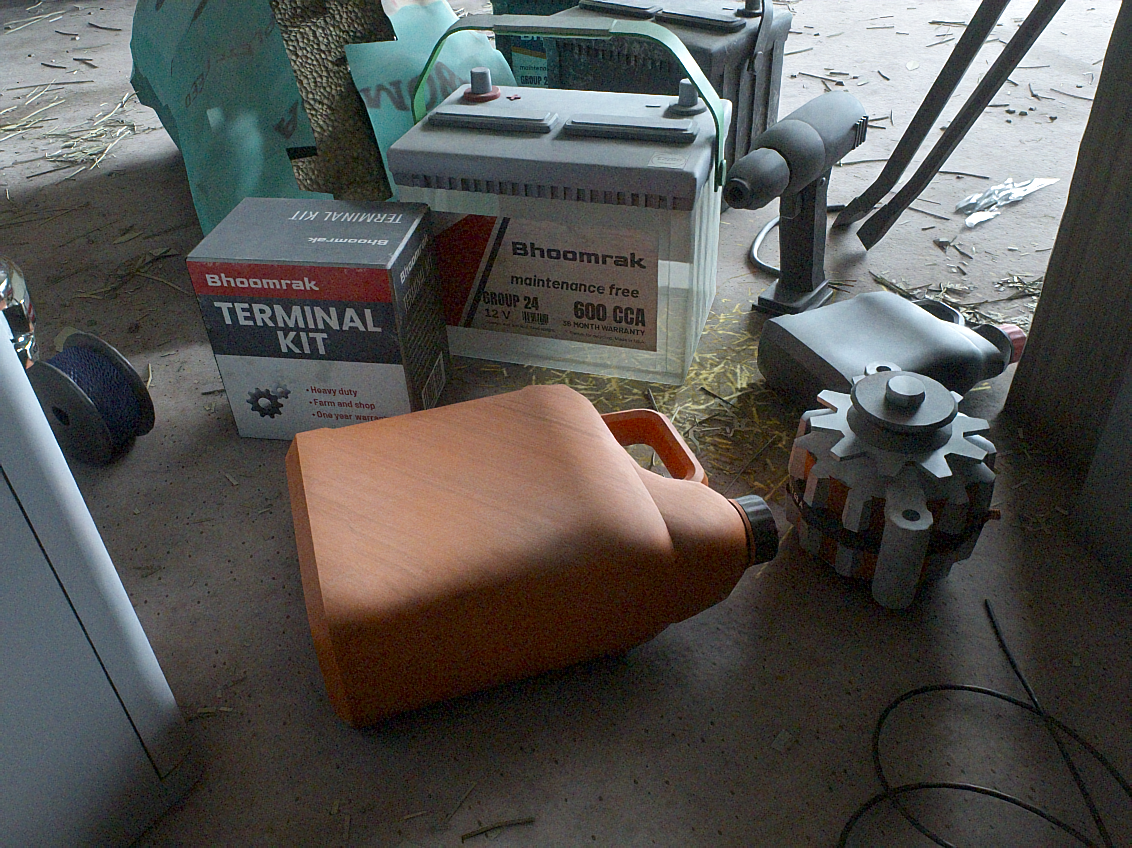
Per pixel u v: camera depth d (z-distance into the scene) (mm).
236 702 598
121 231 1156
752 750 556
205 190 956
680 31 1027
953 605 637
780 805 528
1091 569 658
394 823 529
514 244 810
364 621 517
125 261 1087
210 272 718
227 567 693
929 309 873
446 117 822
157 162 1331
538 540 550
